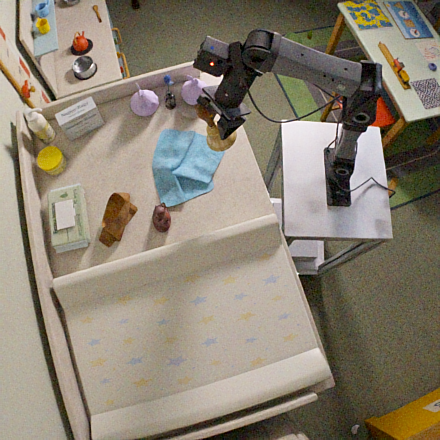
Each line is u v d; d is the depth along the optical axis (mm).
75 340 907
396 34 1755
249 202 1046
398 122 1705
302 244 1681
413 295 1868
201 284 956
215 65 715
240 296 950
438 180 2061
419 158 2098
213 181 1062
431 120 2182
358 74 663
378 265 1913
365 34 1742
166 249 941
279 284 960
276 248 988
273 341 918
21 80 1171
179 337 917
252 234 964
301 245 1680
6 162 945
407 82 1630
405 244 1949
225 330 924
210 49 691
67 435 800
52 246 956
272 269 971
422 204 2019
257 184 1062
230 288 955
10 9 1201
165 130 1104
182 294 948
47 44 1313
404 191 2034
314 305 1849
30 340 802
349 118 748
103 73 1604
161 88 1151
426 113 1613
